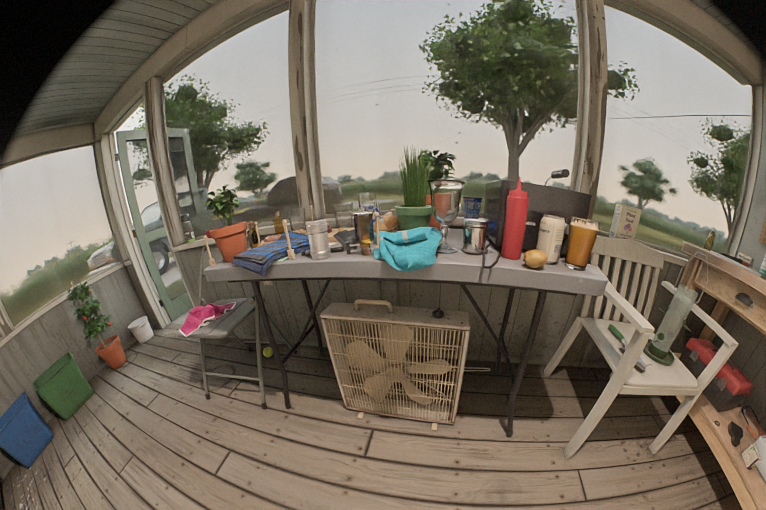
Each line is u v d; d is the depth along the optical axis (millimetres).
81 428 679
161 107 666
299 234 747
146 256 1436
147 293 1532
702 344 747
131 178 1050
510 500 712
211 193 528
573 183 824
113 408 884
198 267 1268
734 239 647
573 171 794
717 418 568
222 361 1358
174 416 941
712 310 875
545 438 916
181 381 1171
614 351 735
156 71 466
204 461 771
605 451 815
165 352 1423
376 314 773
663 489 597
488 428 985
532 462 829
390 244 528
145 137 1004
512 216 504
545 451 863
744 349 627
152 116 654
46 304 621
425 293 1180
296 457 857
